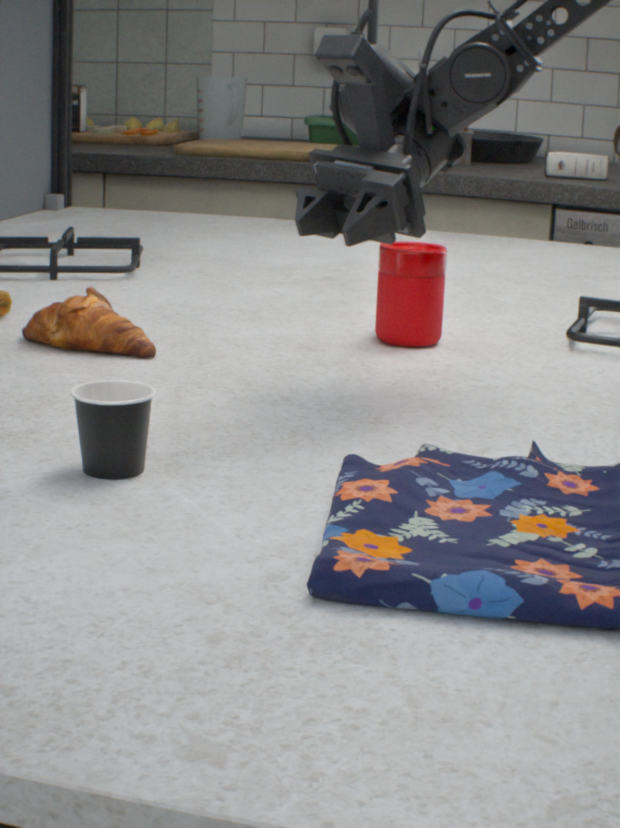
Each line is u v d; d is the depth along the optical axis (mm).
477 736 615
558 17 2766
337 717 630
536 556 810
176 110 3096
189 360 1305
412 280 1362
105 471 949
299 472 983
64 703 632
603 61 2766
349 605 756
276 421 1110
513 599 732
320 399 1181
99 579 779
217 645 701
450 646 709
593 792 568
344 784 572
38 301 1572
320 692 654
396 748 603
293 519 888
